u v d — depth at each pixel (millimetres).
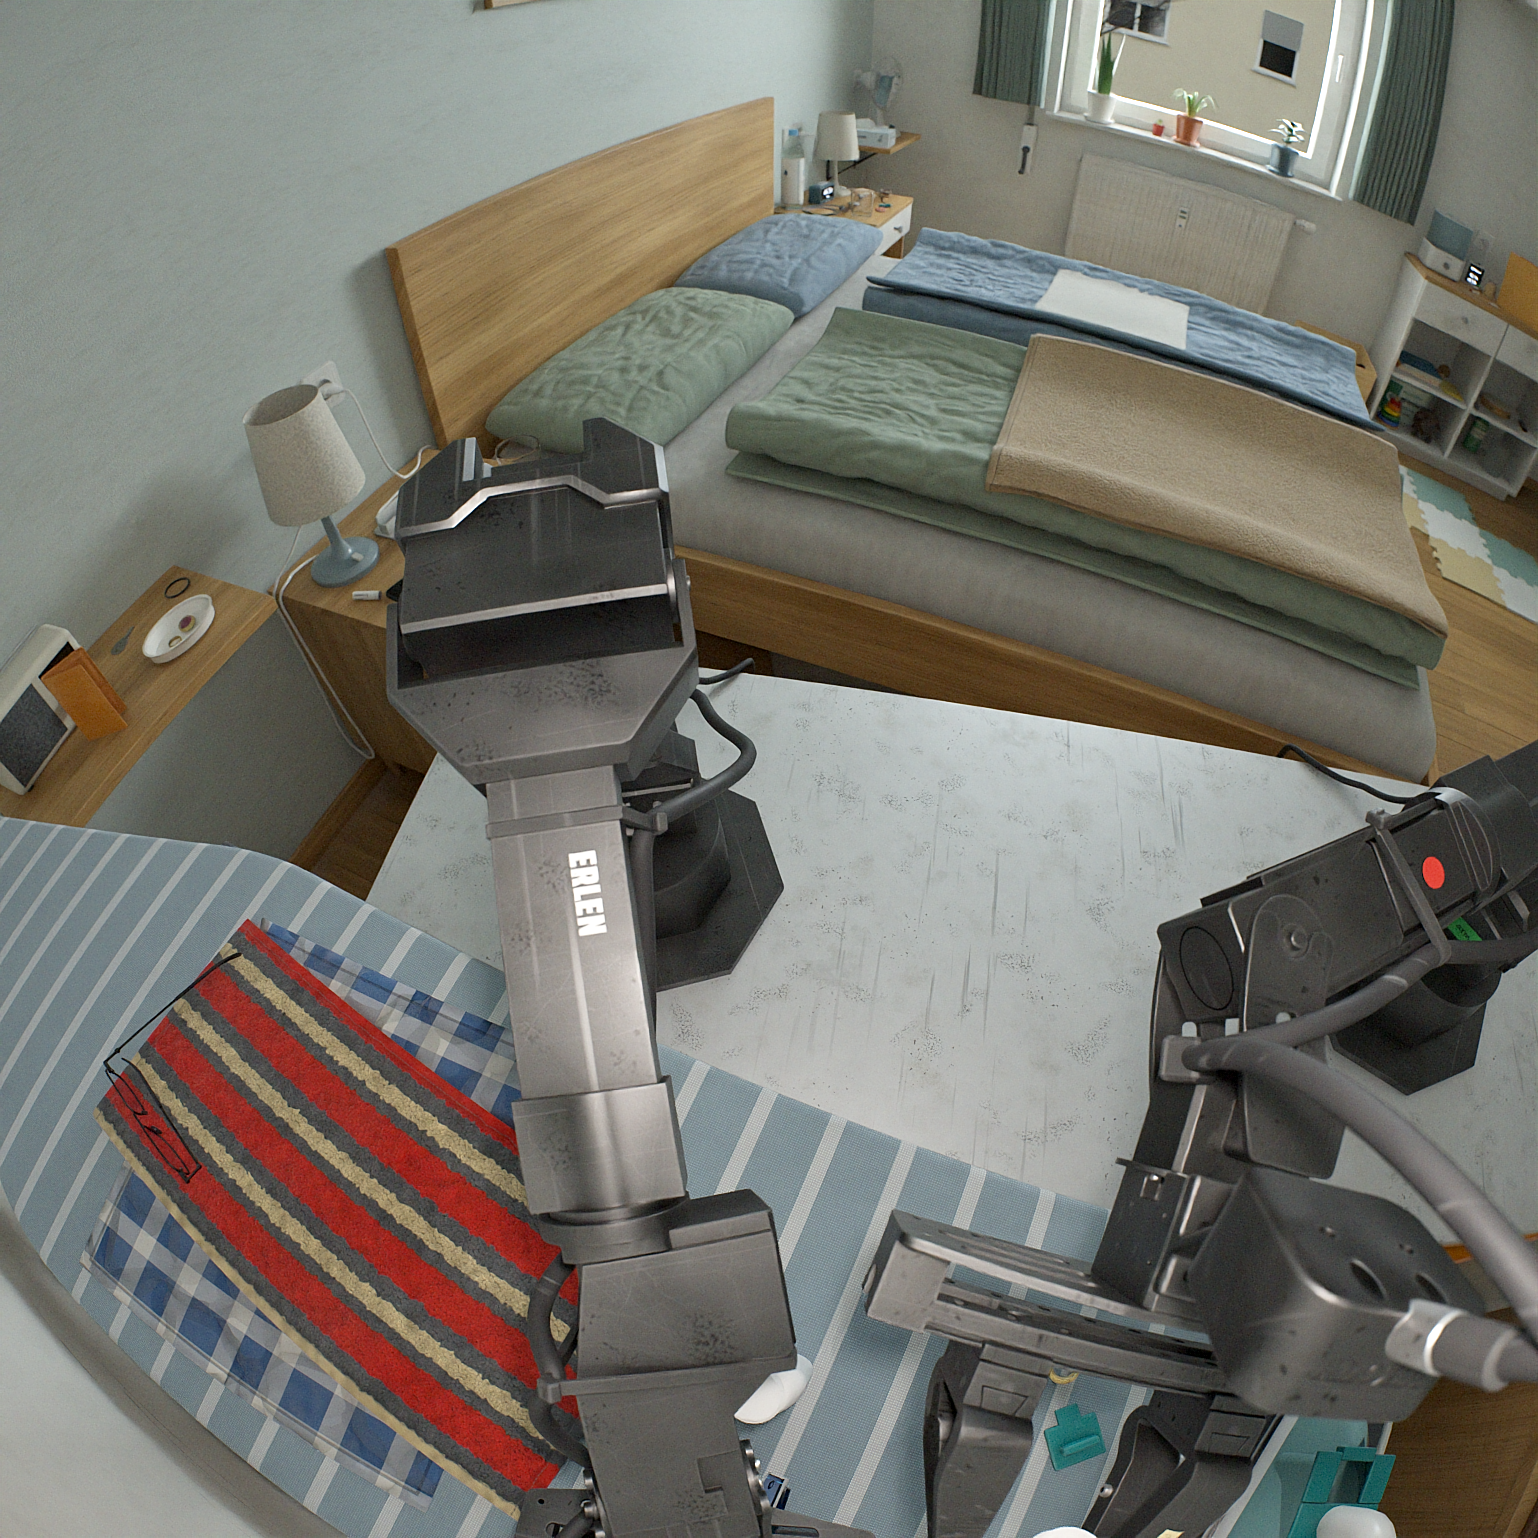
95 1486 221
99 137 590
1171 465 1372
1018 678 1426
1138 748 758
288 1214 419
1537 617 2148
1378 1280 100
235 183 847
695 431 1619
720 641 1947
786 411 1390
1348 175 2224
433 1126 460
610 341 1629
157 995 502
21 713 759
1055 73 2446
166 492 995
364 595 1210
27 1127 428
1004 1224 435
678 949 627
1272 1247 112
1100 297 1914
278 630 1318
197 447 1017
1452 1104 538
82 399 794
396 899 657
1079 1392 374
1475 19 1214
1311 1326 96
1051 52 2376
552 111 1371
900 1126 556
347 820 1641
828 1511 340
